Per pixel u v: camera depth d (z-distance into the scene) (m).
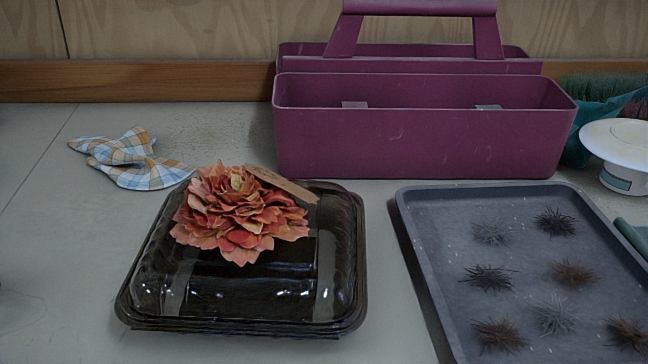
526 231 0.661
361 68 0.793
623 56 0.980
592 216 0.665
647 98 0.850
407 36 0.937
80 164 0.775
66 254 0.615
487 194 0.708
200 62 0.920
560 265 0.610
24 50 0.909
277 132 0.717
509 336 0.507
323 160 0.735
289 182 0.593
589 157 0.783
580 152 0.820
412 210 0.692
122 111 0.920
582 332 0.529
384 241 0.646
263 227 0.520
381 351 0.510
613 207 0.714
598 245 0.641
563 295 0.571
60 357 0.497
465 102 0.818
